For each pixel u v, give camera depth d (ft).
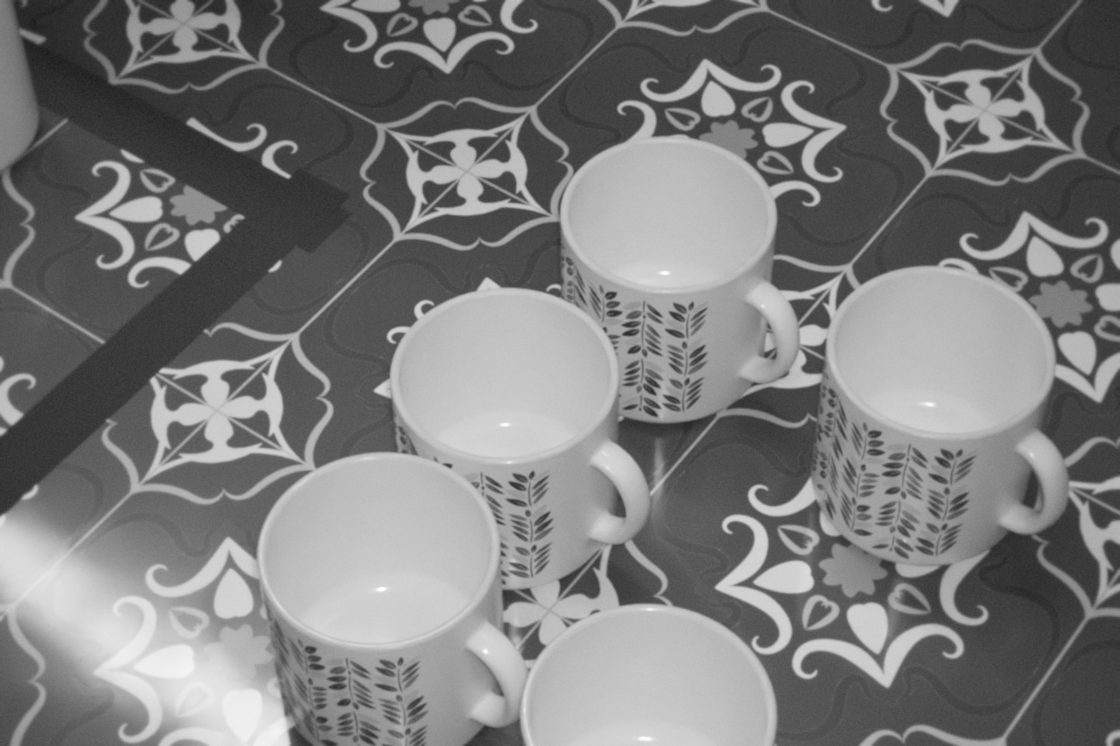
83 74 3.729
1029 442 2.950
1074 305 3.408
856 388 3.211
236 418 3.284
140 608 3.082
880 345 3.165
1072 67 3.727
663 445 3.249
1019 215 3.523
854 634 3.049
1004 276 3.445
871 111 3.666
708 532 3.154
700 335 3.121
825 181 3.570
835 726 2.962
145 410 3.294
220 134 3.642
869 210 3.531
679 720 2.903
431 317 3.024
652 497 3.192
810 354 3.352
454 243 3.493
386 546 3.018
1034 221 3.515
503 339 3.118
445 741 2.894
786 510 3.177
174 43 3.775
